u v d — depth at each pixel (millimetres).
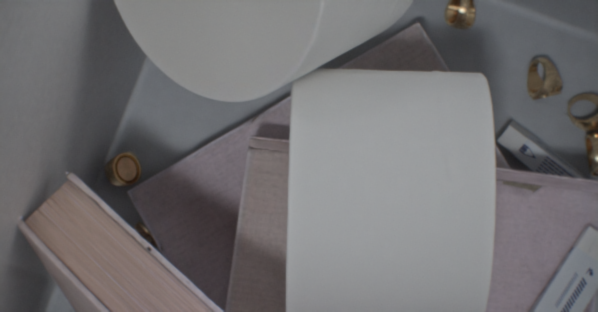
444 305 587
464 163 572
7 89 541
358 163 571
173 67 601
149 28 601
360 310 591
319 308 590
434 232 569
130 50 742
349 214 568
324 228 569
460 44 795
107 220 623
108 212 622
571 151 784
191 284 587
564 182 702
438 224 568
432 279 577
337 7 547
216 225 739
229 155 746
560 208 699
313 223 568
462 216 568
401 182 569
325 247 571
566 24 794
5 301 665
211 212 740
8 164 581
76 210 633
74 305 686
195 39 586
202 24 579
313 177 570
